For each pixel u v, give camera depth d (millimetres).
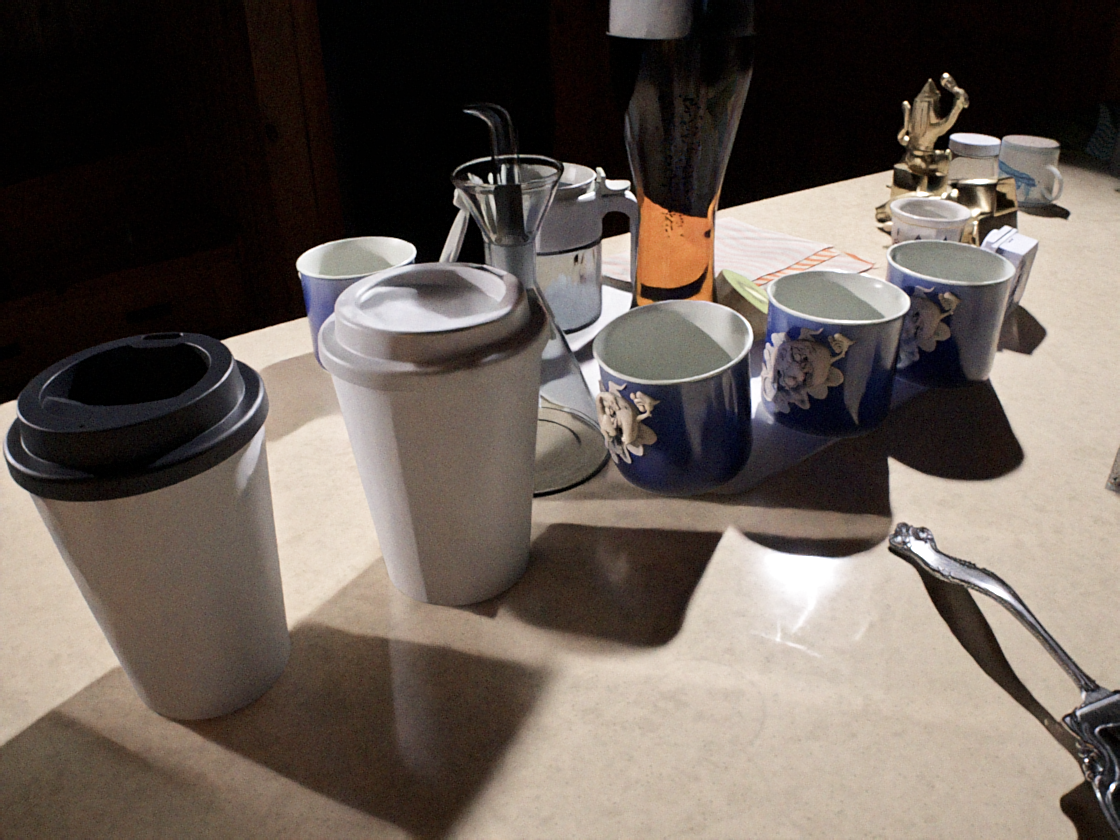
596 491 462
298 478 483
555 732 324
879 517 431
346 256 619
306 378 591
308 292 570
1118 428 494
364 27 4518
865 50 1871
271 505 329
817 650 354
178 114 2571
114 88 2887
